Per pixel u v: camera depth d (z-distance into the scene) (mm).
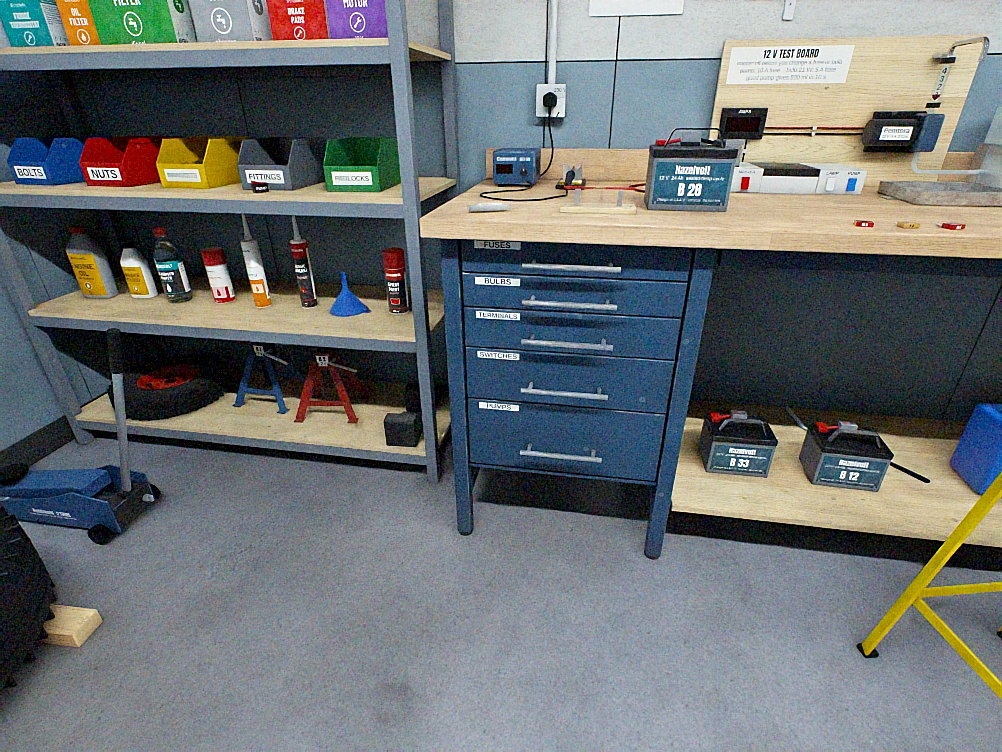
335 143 1431
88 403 1983
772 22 1369
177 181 1465
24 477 1560
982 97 1365
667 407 1234
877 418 1719
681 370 1150
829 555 1424
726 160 1062
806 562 1402
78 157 1588
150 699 1082
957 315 1617
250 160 1463
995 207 1151
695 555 1426
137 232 1982
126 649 1182
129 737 1016
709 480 1435
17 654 1053
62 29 1422
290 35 1313
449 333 1208
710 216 1066
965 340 1646
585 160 1580
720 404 1803
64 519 1496
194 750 995
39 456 1818
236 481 1715
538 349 1194
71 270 1888
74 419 1857
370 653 1172
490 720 1043
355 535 1496
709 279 1051
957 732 1020
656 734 1018
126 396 1801
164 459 1824
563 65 1494
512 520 1549
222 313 1649
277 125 1710
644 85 1483
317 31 1301
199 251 1973
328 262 1902
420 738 1013
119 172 1481
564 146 1591
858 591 1318
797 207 1159
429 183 1551
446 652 1173
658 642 1194
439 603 1290
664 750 993
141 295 1773
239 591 1324
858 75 1355
